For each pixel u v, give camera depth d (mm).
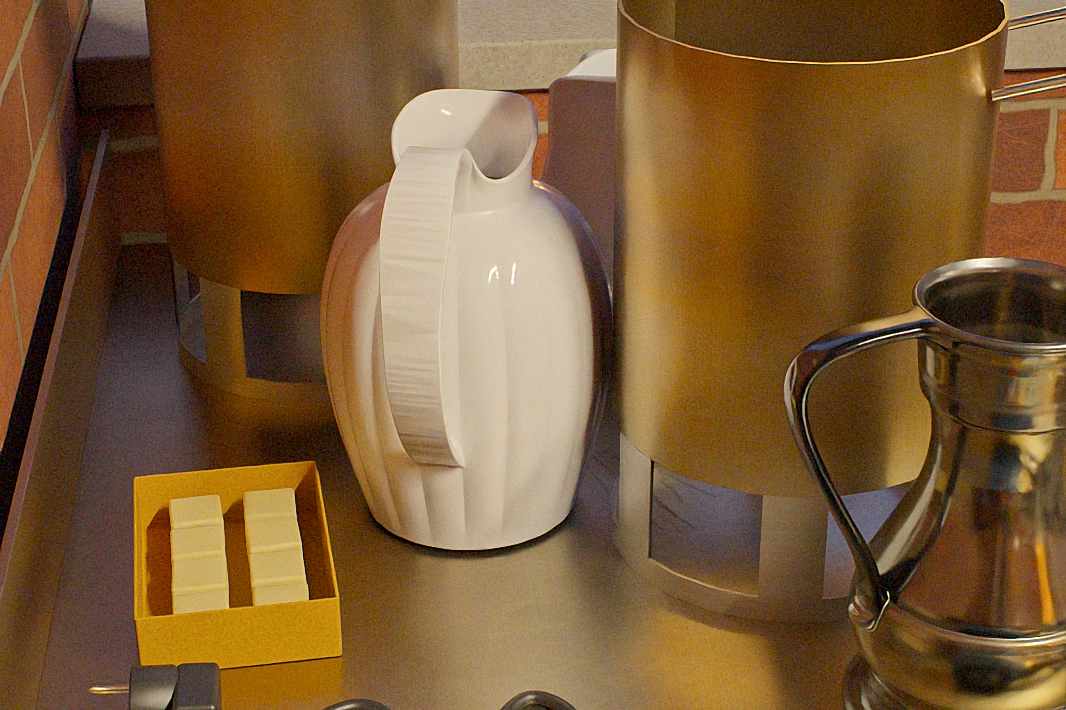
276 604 979
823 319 945
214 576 1021
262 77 1144
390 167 1187
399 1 1149
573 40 1472
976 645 879
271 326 1337
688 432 997
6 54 1143
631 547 1065
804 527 997
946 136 922
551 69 1478
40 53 1279
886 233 930
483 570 1069
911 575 897
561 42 1471
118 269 1421
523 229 1017
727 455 989
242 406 1236
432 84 1193
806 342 950
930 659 889
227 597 1006
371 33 1145
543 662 994
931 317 849
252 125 1159
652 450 1021
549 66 1477
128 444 1194
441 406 971
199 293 1351
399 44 1159
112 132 1473
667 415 1003
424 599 1044
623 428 1046
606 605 1038
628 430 1038
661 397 1002
